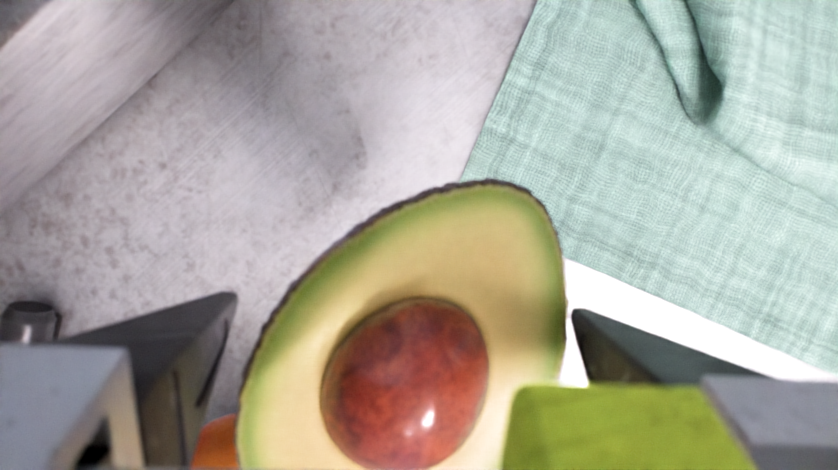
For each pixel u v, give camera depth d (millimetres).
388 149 242
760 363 249
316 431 139
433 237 142
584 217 243
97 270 247
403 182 243
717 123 225
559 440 62
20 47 168
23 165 223
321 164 243
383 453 130
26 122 201
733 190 241
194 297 248
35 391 75
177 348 108
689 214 242
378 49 239
